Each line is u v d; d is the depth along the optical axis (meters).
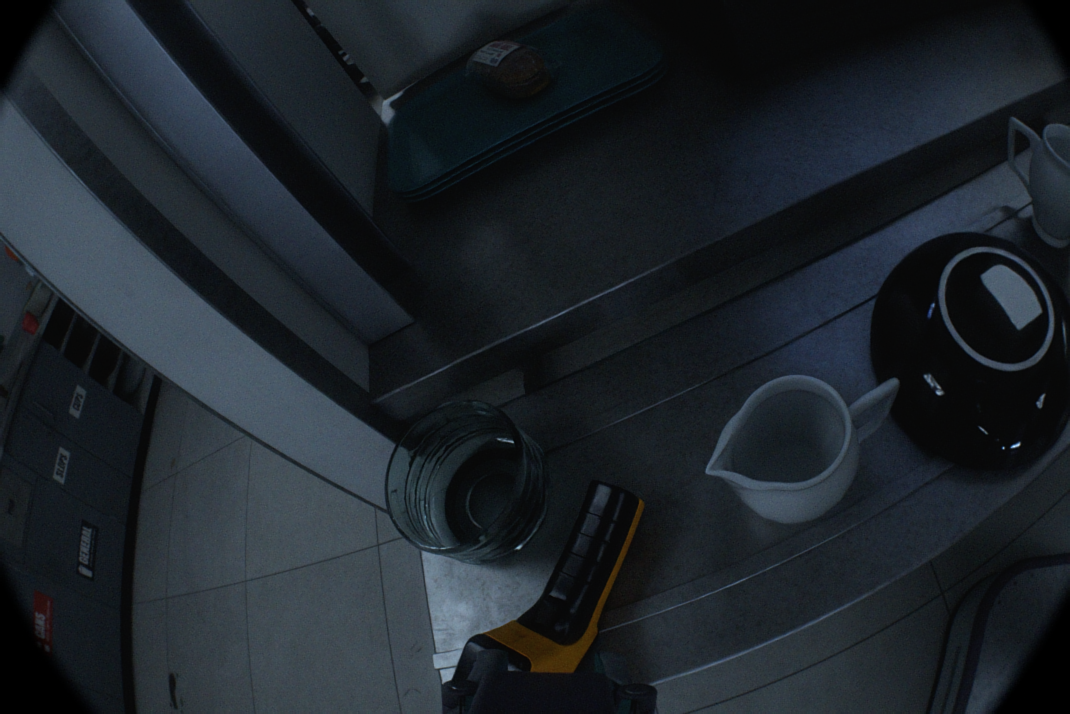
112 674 1.388
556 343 0.450
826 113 0.422
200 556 1.754
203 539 1.800
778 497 0.250
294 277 0.421
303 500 1.680
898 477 0.292
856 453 0.249
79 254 0.252
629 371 0.434
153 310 0.304
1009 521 0.764
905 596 0.820
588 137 0.541
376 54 0.775
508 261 0.482
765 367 0.383
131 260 0.271
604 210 0.467
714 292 0.459
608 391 0.432
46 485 1.574
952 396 0.268
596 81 0.563
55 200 0.218
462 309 0.473
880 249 0.387
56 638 1.201
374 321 0.478
